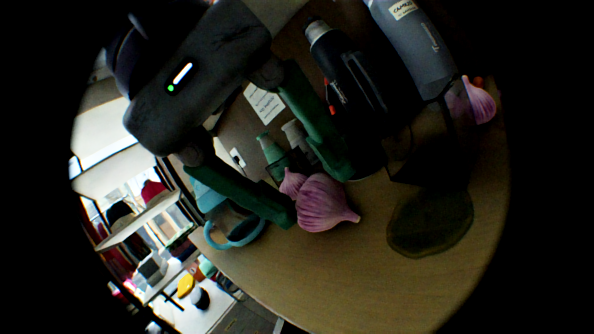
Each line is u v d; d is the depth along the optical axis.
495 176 0.055
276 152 0.488
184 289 0.794
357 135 0.175
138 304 0.284
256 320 0.583
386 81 0.305
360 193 0.167
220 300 0.615
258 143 0.647
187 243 0.624
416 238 0.076
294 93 0.078
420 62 0.179
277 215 0.113
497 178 0.053
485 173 0.065
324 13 0.286
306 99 0.082
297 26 0.336
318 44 0.245
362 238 0.108
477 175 0.071
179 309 0.589
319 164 0.390
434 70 0.168
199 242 0.367
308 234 0.156
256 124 0.598
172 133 0.058
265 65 0.066
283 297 0.094
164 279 0.461
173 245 0.575
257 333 0.543
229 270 0.166
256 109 0.559
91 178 0.356
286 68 0.072
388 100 0.213
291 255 0.138
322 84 0.392
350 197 0.172
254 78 0.068
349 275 0.085
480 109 0.086
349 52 0.223
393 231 0.094
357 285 0.075
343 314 0.061
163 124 0.054
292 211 0.115
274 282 0.114
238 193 0.098
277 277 0.119
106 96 0.769
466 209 0.062
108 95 0.786
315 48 0.254
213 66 0.051
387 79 0.301
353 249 0.104
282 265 0.131
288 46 0.380
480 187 0.062
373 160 0.179
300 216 0.124
